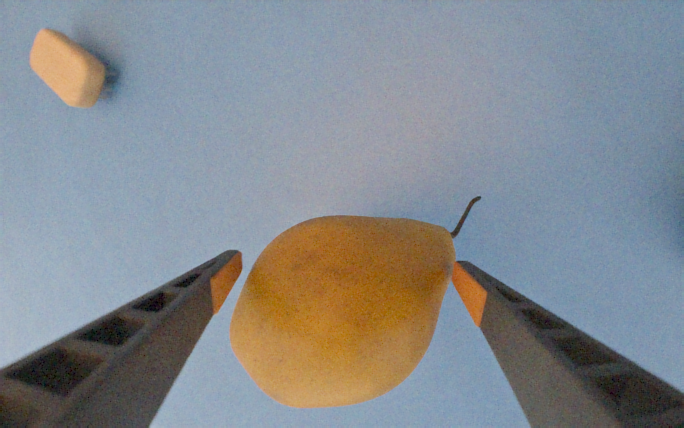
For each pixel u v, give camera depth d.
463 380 0.176
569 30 0.134
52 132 0.264
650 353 0.139
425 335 0.097
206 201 0.212
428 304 0.100
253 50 0.187
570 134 0.142
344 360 0.087
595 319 0.149
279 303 0.094
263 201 0.199
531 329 0.064
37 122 0.272
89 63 0.196
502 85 0.149
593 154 0.140
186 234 0.222
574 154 0.143
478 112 0.155
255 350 0.095
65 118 0.254
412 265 0.102
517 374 0.065
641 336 0.141
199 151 0.209
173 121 0.213
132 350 0.051
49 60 0.205
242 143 0.198
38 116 0.270
